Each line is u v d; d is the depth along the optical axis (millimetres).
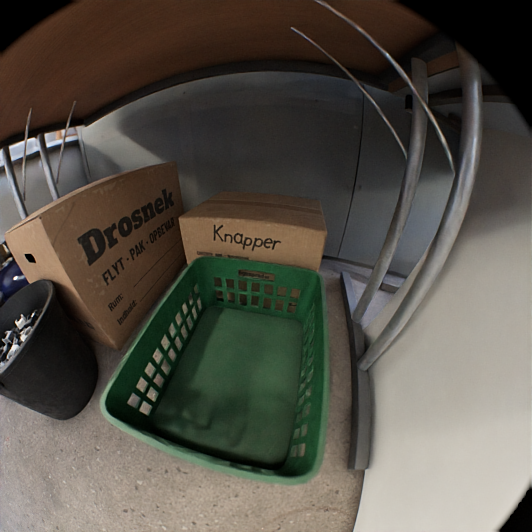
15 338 255
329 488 233
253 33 113
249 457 295
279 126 459
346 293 558
